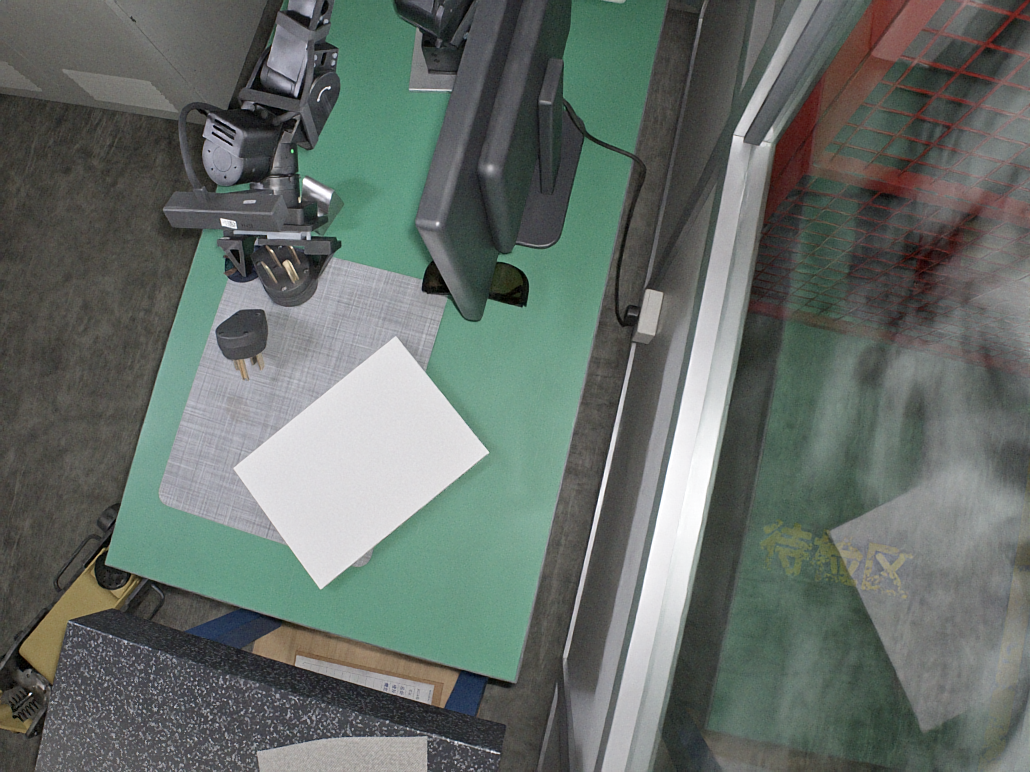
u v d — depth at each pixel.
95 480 1.727
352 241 0.991
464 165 0.573
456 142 0.561
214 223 0.675
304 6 0.661
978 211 0.943
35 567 1.698
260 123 0.695
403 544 0.920
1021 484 1.618
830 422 1.665
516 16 0.638
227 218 0.667
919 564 1.602
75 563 1.695
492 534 0.917
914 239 1.631
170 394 0.968
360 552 0.907
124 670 0.832
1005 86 0.948
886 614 1.588
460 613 0.903
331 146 1.017
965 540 1.605
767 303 1.631
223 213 0.662
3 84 1.749
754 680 1.580
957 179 0.949
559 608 1.627
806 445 1.659
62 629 1.541
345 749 0.805
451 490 0.929
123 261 1.819
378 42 1.041
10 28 1.423
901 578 1.599
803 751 1.548
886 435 1.654
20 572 1.698
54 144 1.890
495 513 0.921
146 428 0.962
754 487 1.650
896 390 1.670
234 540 0.931
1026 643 1.558
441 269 0.665
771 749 1.553
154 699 0.825
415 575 0.913
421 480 0.919
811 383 1.682
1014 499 1.614
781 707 1.567
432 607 0.906
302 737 0.810
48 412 1.762
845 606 1.596
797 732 1.556
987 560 1.595
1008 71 0.952
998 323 1.589
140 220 1.836
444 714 0.879
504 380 0.949
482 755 0.798
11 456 1.748
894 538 1.615
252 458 0.934
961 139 0.938
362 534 0.911
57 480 1.732
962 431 1.646
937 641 1.571
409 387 0.939
